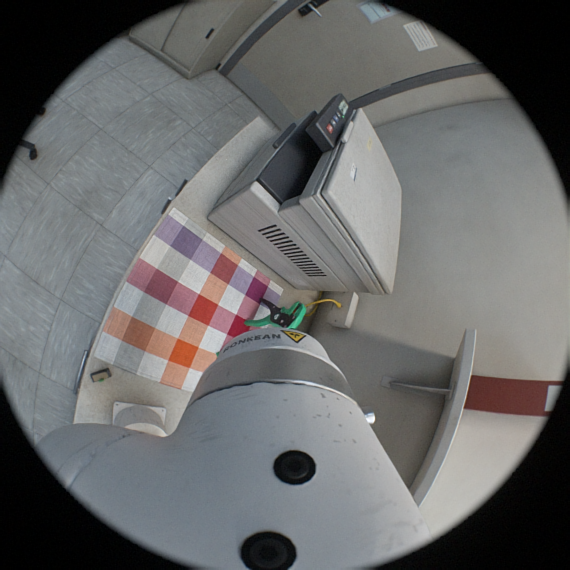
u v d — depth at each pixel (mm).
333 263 422
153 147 891
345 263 402
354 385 508
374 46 608
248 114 1339
